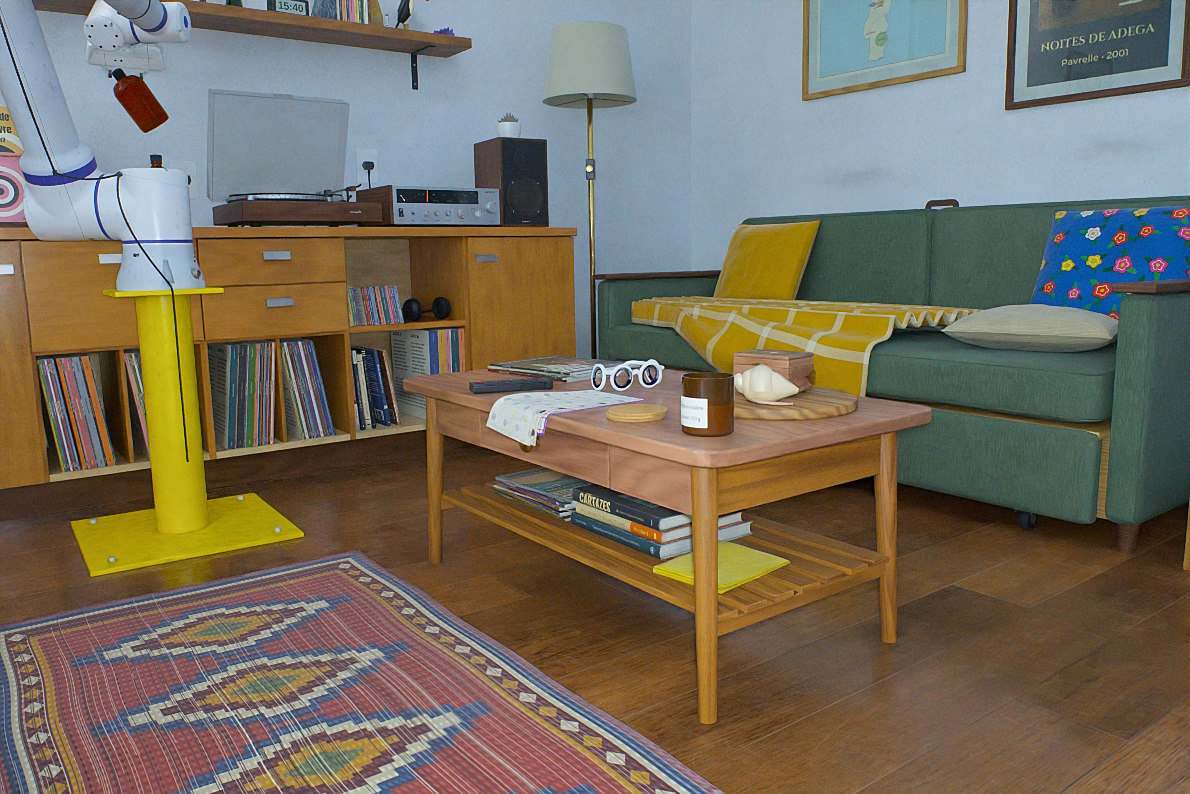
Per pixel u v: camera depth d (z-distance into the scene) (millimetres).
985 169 3064
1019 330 2220
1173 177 2596
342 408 2927
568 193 3836
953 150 3152
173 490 2200
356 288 2914
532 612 1731
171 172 2100
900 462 2370
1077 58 2770
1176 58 2547
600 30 3390
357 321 2902
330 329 2798
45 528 2317
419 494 2603
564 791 1141
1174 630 1586
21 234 2268
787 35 3690
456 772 1187
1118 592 1769
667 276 3522
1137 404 1902
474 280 3081
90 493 2510
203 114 2940
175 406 2176
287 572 1957
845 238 3275
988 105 3030
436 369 3069
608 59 3402
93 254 2383
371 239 3292
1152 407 1912
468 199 3113
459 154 3511
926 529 2197
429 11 3368
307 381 2807
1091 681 1408
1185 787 1121
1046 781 1145
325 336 2985
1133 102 2661
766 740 1261
